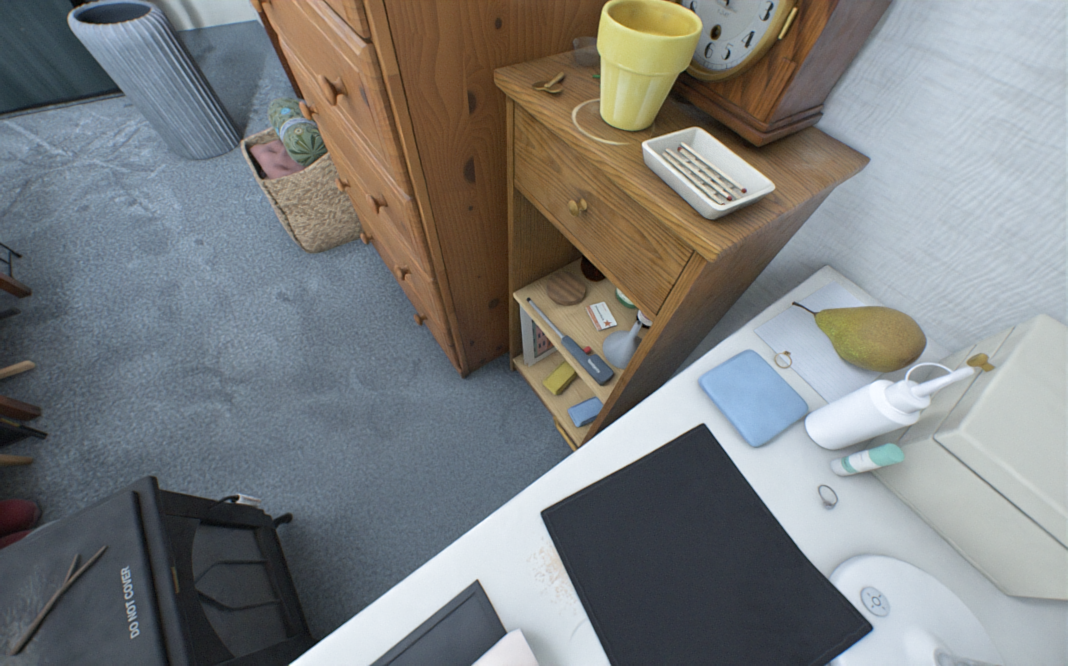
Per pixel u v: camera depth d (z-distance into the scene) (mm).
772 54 363
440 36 469
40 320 1228
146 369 1166
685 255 393
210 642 544
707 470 369
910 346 386
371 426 1124
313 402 1149
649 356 566
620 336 780
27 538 542
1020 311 412
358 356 1243
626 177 389
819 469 379
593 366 764
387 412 1150
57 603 498
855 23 344
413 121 525
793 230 519
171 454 1042
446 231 714
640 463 368
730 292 580
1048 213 364
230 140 1731
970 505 318
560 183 513
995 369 341
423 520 1001
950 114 385
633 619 301
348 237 1485
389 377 1211
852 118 449
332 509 999
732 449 384
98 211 1498
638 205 413
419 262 793
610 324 842
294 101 1249
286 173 1246
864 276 519
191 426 1086
